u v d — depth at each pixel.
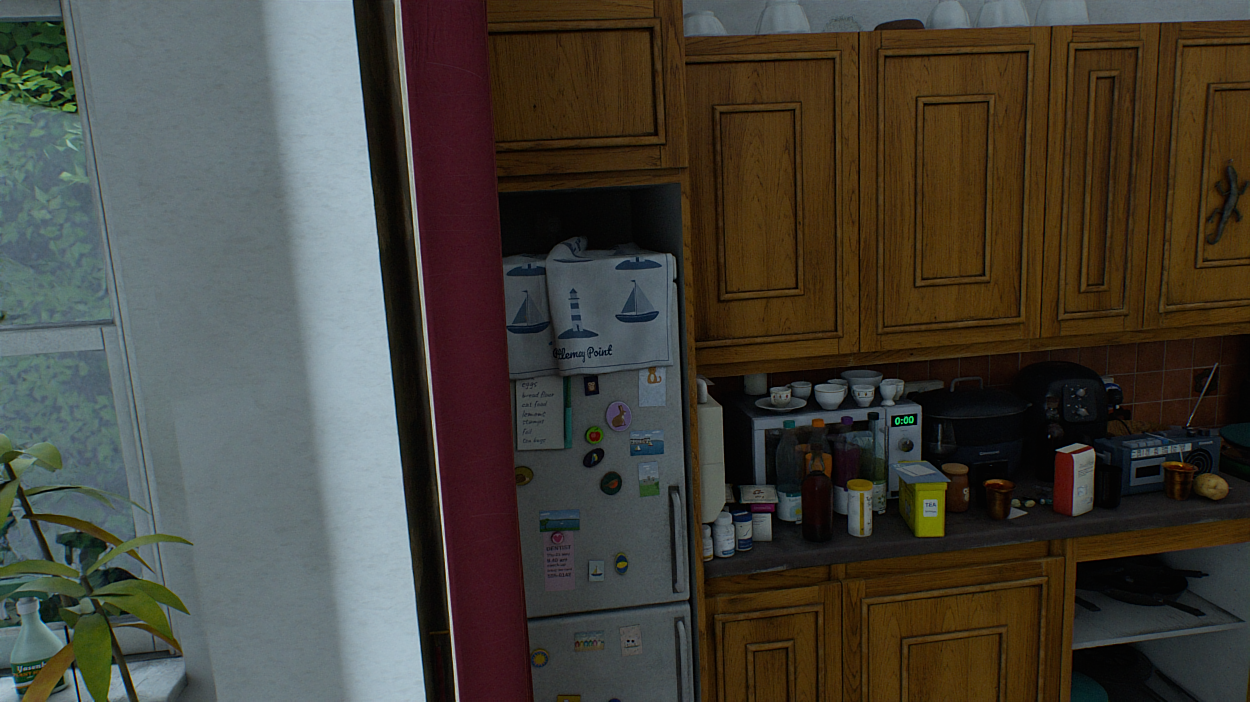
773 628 2.123
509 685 1.077
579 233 2.510
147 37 1.038
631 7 1.675
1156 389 2.869
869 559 2.097
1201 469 2.343
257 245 1.097
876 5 2.525
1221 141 2.374
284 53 1.062
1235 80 2.348
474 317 0.996
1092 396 2.484
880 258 2.288
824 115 2.209
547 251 2.298
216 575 1.164
